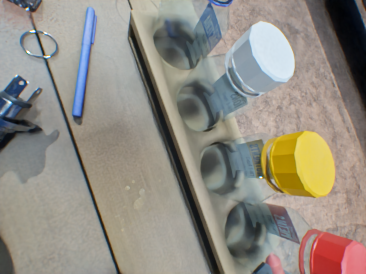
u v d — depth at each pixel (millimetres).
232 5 1306
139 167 203
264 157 125
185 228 214
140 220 192
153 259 191
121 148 197
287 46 120
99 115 193
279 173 111
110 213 180
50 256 154
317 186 105
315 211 1298
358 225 1547
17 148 157
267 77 107
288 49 120
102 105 197
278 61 111
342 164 1624
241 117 1126
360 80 2265
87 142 183
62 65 186
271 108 1289
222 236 186
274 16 1561
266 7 1527
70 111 181
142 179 202
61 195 165
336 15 2310
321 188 106
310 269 116
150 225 196
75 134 179
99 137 189
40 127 168
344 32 2328
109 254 174
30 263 147
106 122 195
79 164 177
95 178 180
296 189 107
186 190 216
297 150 104
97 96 196
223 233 187
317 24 1966
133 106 213
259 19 1439
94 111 192
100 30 212
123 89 211
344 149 1696
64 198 166
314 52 1797
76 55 194
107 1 223
